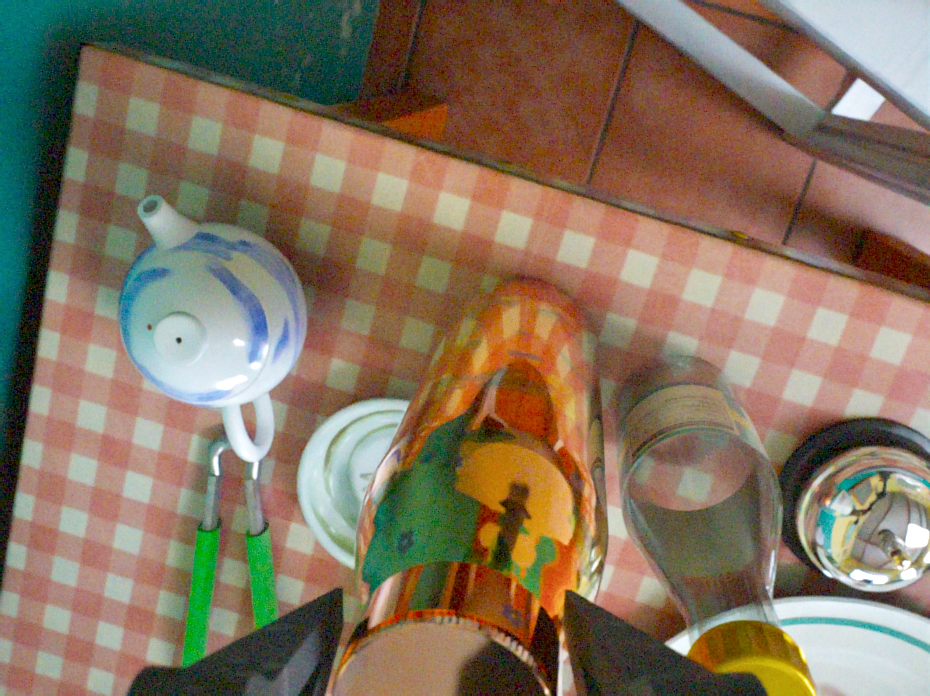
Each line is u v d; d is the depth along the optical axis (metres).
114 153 0.460
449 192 0.448
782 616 0.471
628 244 0.446
